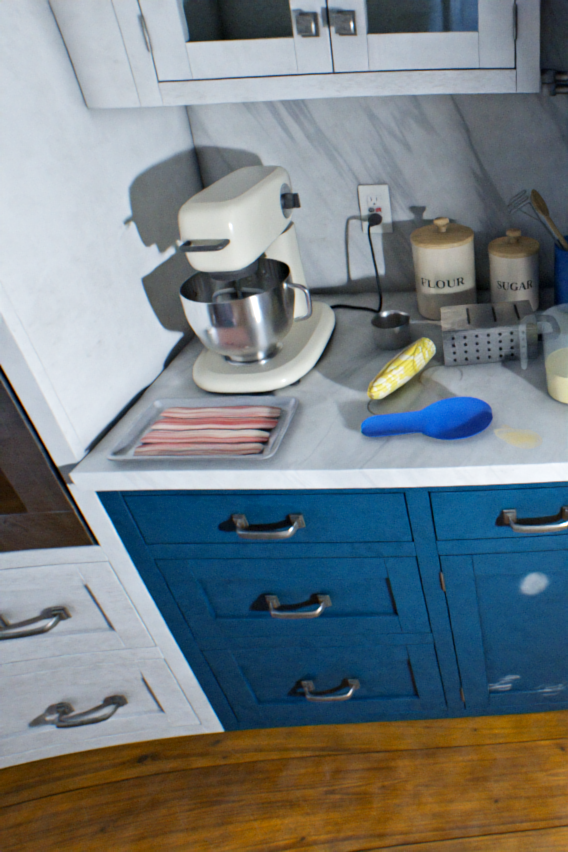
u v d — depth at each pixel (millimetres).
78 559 926
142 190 1016
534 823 1144
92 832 1135
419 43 887
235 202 916
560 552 1018
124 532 908
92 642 1026
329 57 880
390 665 1151
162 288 1079
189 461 848
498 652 1159
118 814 1155
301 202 1286
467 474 877
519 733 1308
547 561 1026
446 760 1248
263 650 1083
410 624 1078
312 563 978
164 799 1171
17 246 738
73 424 827
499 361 1139
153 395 995
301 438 912
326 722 1223
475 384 1067
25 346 746
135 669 1076
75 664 1049
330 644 1090
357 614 1063
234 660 1091
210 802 1165
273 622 1045
